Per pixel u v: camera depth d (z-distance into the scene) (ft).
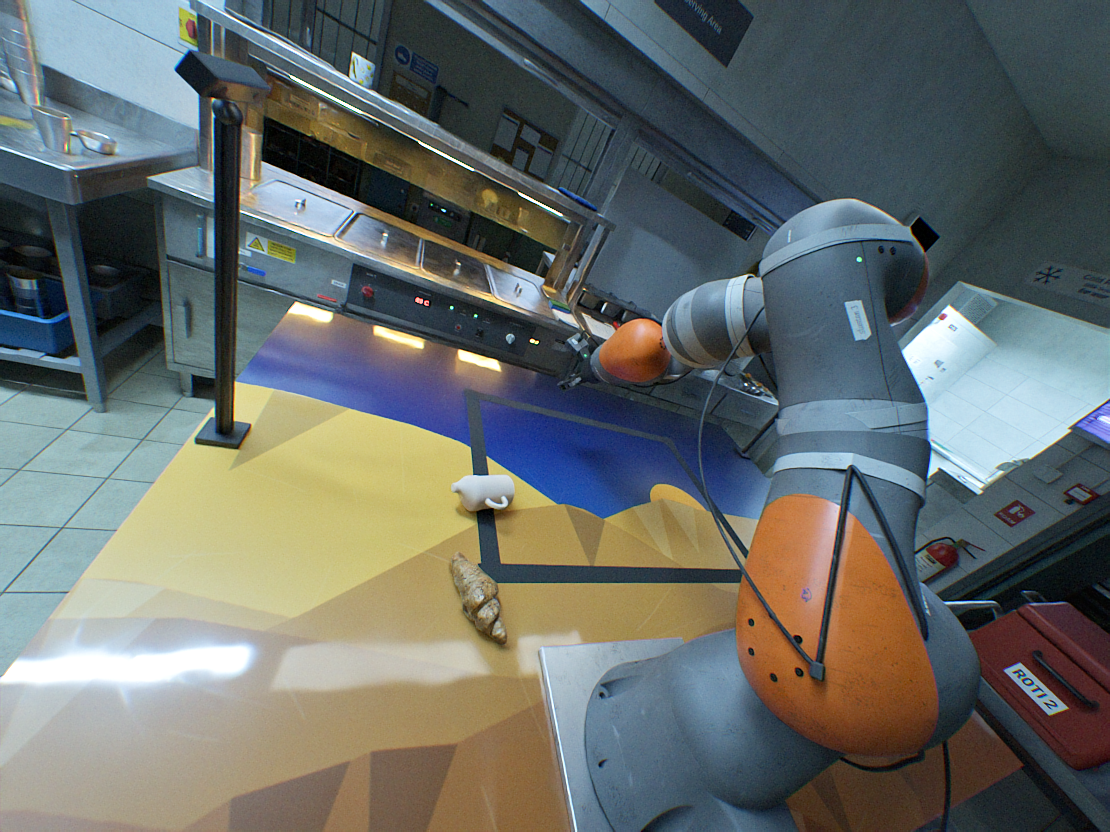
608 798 1.562
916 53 6.438
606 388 7.012
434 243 6.492
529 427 3.688
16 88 3.993
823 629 0.996
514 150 14.180
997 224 8.876
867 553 1.062
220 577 1.661
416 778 1.436
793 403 1.403
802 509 1.212
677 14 5.397
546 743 1.707
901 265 1.331
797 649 1.014
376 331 3.843
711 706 1.419
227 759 1.274
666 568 2.963
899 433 1.190
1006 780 6.586
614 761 1.596
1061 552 7.404
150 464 4.510
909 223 8.335
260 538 1.855
